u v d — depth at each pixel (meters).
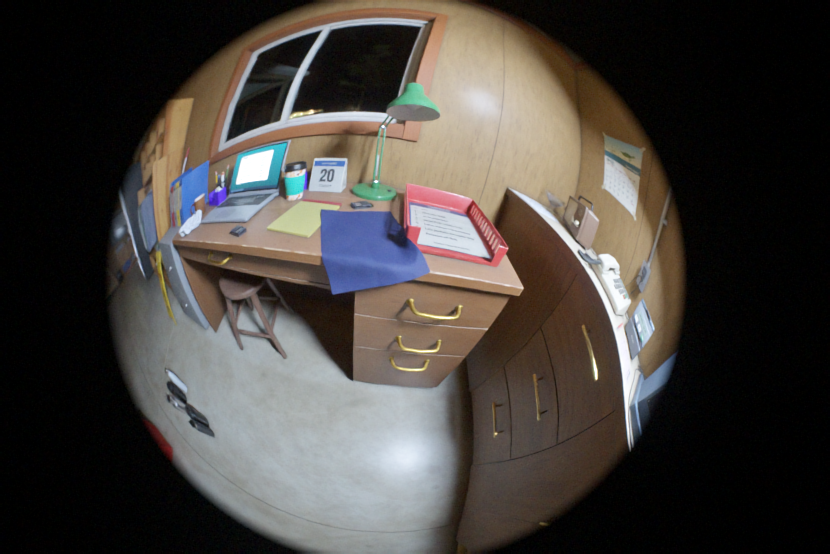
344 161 0.666
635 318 0.121
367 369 0.799
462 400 0.929
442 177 0.795
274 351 0.951
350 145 0.709
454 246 0.530
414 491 0.456
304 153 0.715
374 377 0.853
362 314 0.569
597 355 0.224
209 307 0.806
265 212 0.546
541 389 0.416
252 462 0.319
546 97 0.296
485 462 0.457
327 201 0.621
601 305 0.249
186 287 0.610
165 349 0.399
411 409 0.872
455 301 0.524
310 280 0.524
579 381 0.259
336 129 0.641
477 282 0.460
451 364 0.753
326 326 1.160
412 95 0.325
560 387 0.332
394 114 0.424
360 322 0.592
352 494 0.395
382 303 0.537
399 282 0.445
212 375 0.640
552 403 0.331
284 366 0.905
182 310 0.805
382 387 0.947
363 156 0.745
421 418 0.837
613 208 0.342
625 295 0.212
